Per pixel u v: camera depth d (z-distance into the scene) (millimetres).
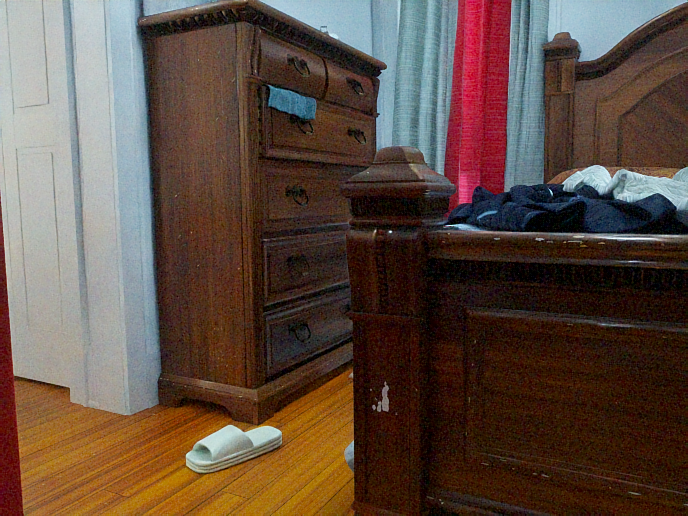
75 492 1360
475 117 3078
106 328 1843
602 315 877
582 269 871
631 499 883
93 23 1738
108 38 1722
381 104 3356
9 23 2030
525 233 926
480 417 978
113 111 1742
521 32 2869
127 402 1838
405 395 995
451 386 1001
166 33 1782
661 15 2553
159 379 1929
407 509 1014
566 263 882
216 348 1816
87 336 1912
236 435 1501
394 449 1015
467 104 3103
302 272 1980
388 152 996
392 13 3278
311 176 2016
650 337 843
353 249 989
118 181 1764
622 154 2702
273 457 1532
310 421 1775
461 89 2977
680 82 2567
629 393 870
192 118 1772
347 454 1220
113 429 1729
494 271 934
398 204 959
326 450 1571
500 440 970
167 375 1924
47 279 2063
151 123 1852
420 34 3159
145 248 1859
